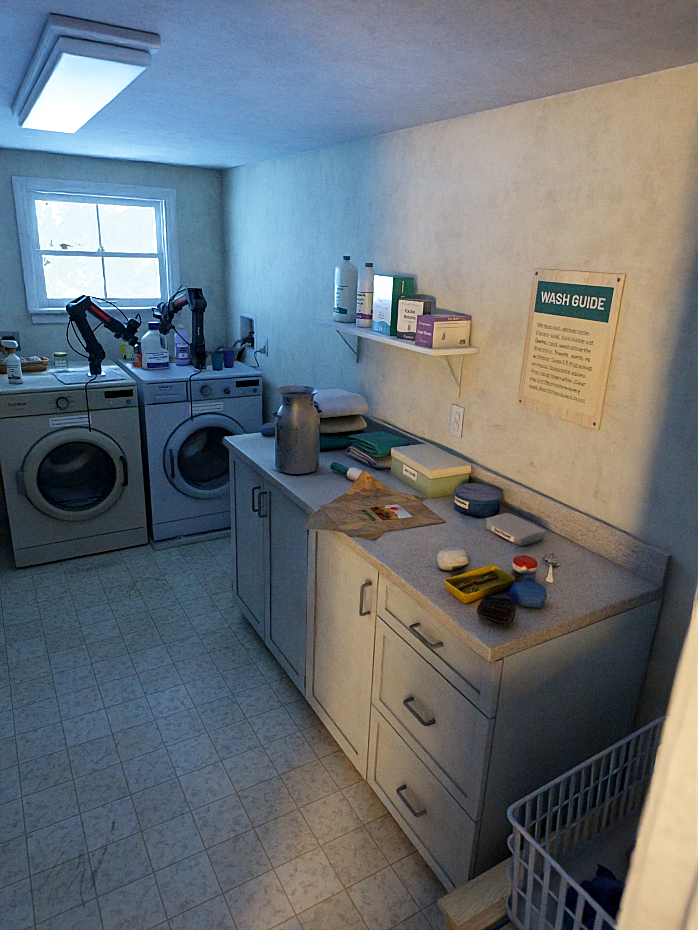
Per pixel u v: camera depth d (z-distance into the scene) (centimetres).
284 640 248.5
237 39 138.4
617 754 178.2
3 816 194.7
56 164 354.6
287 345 348.7
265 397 386.2
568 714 158.2
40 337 376.6
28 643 276.9
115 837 189.4
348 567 192.7
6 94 204.1
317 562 211.9
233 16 124.3
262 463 240.8
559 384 185.9
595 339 173.0
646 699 174.9
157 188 383.0
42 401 315.9
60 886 174.5
